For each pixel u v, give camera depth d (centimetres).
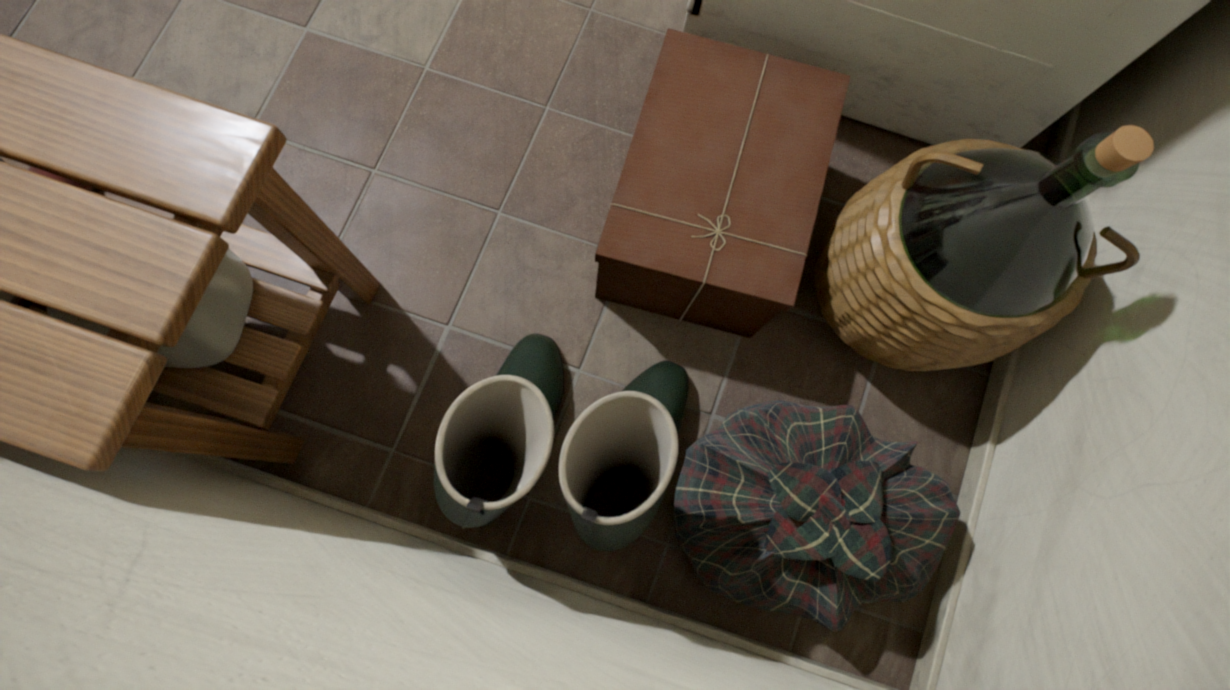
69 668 26.1
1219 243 72.1
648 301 99.2
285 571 51.2
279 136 60.2
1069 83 89.8
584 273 105.1
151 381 55.8
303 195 105.5
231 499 73.1
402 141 108.3
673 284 89.1
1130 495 71.1
